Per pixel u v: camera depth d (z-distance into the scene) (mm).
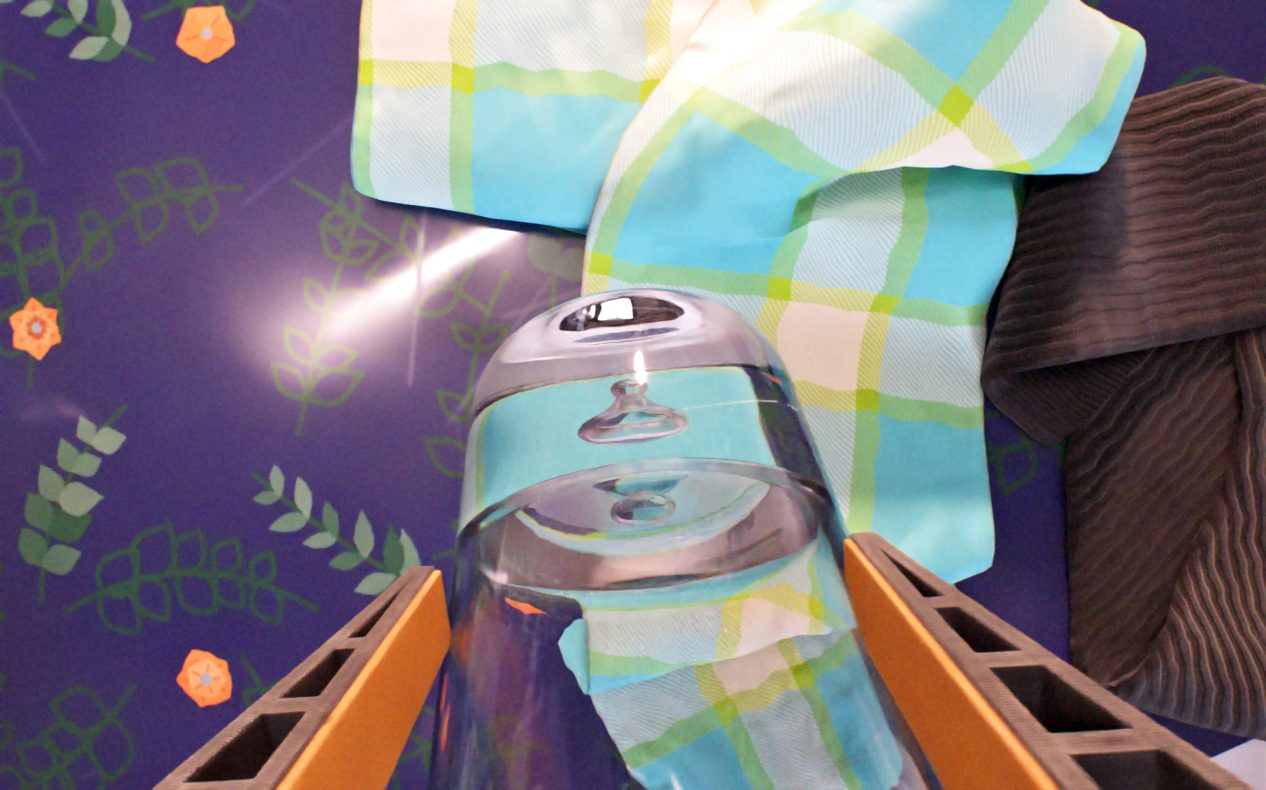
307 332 258
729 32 217
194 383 262
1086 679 63
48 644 270
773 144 194
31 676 271
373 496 257
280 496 260
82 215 265
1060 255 212
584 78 221
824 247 224
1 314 269
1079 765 54
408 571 106
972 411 234
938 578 86
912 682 78
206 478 263
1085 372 228
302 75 255
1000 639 72
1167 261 221
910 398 234
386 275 254
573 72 221
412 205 253
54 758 271
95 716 269
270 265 258
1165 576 228
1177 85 228
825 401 234
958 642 71
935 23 182
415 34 223
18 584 271
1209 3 227
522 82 222
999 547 237
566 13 220
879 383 235
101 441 266
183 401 263
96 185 264
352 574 258
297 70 256
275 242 258
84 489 267
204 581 264
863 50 186
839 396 234
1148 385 227
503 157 227
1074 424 228
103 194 264
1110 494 229
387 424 256
